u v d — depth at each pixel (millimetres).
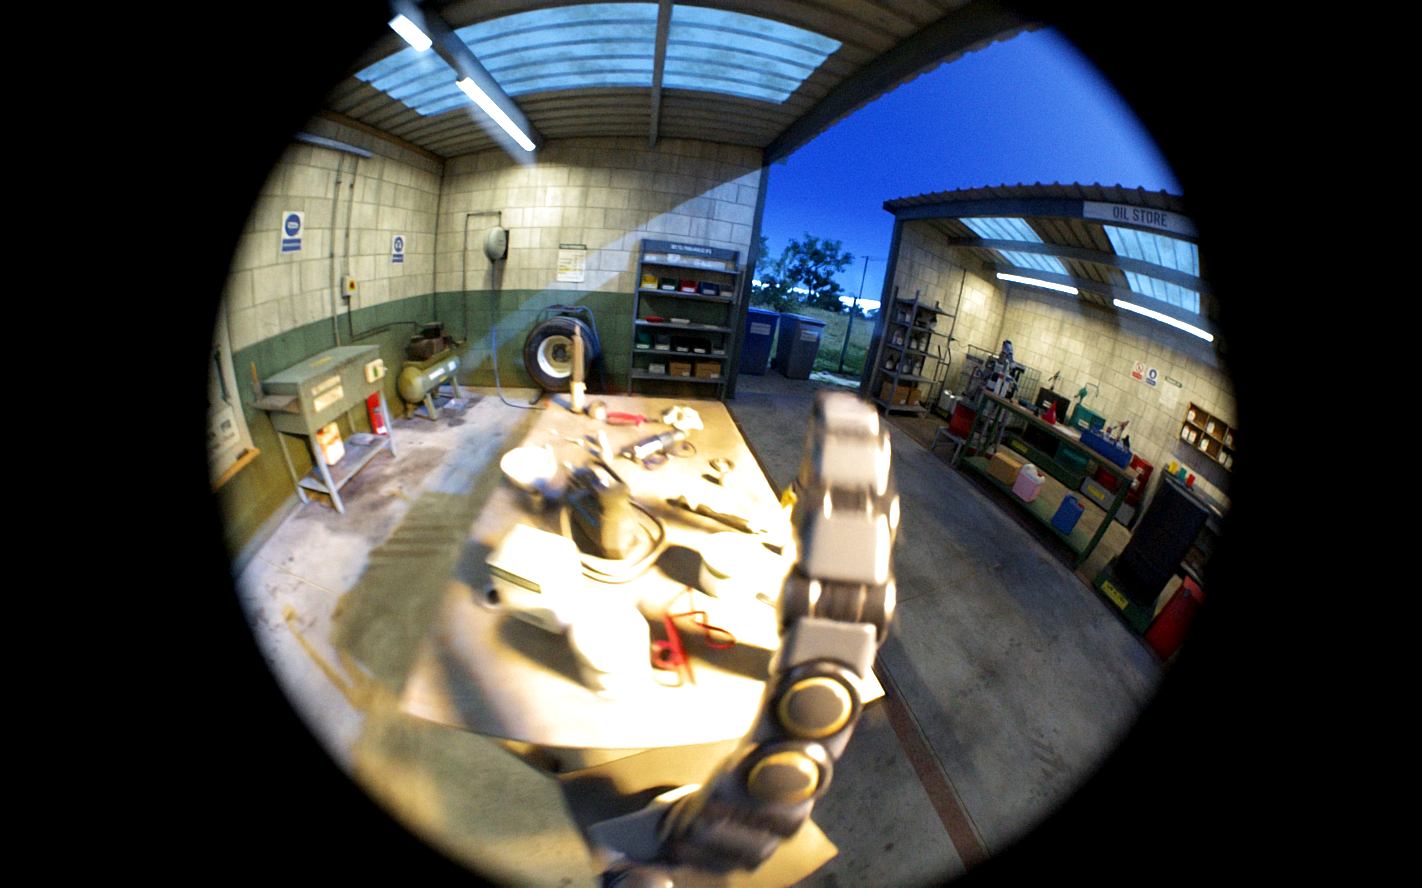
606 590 525
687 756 388
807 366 5426
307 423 920
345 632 658
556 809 487
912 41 788
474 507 1664
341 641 611
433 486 1710
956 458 3184
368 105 726
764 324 4943
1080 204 1337
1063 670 883
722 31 1050
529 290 3073
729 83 1649
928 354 4252
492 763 551
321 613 641
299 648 426
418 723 542
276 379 781
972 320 4629
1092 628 1064
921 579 1663
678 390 3920
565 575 440
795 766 123
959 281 4278
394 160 1426
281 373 857
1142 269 1286
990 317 4690
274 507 790
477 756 550
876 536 177
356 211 1249
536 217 2766
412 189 1842
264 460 742
